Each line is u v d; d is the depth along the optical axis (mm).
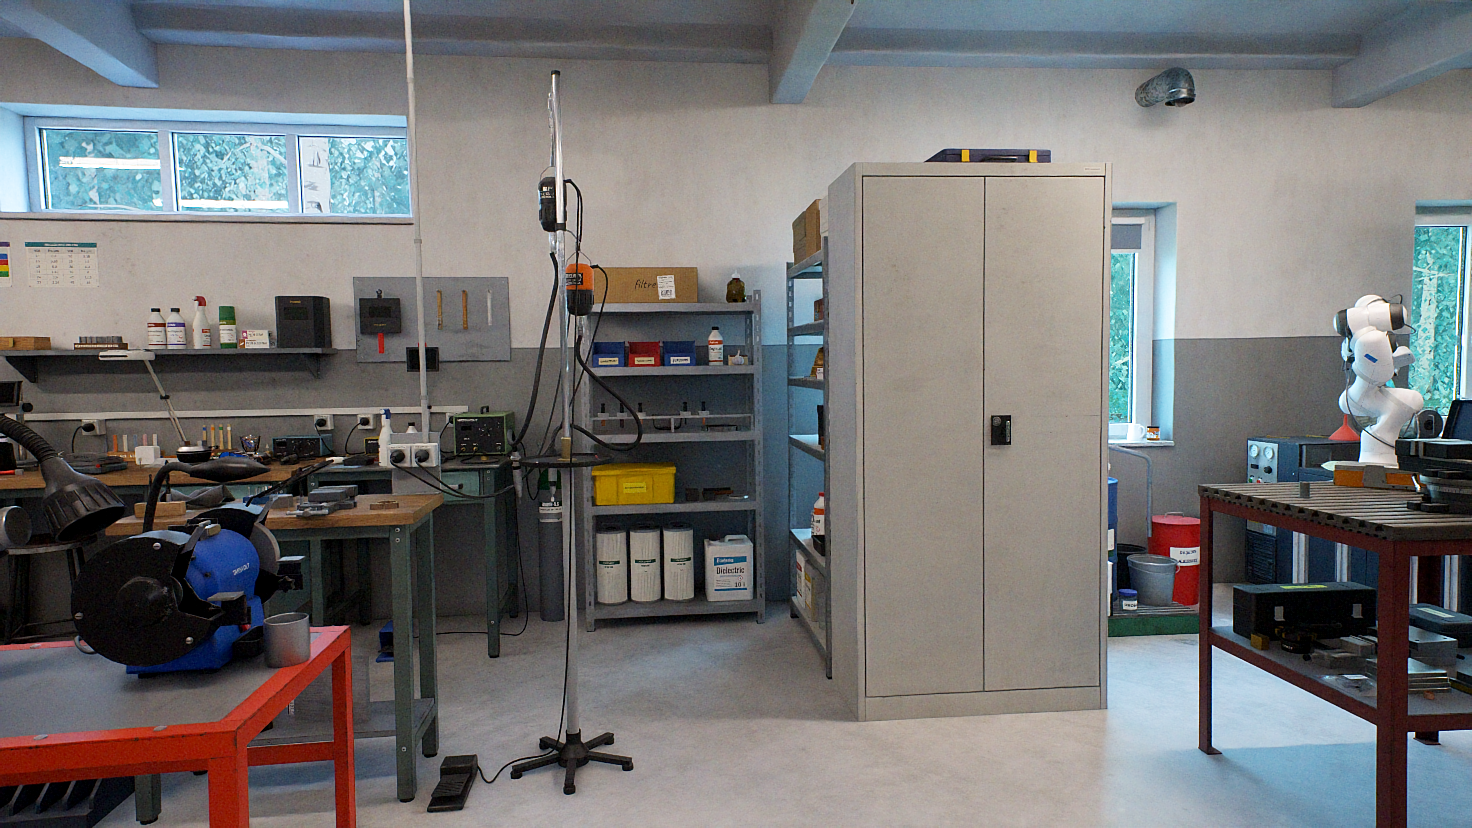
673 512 4655
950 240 3086
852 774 2759
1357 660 2530
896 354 3088
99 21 3823
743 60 4519
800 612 4179
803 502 4728
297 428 4425
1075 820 2483
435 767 2859
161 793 2744
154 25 4098
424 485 2924
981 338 3118
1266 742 2977
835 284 3350
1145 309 5062
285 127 4528
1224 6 4293
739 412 4663
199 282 4338
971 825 2458
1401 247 5014
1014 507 3168
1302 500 2563
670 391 4616
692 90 4540
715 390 4642
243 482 3740
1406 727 2198
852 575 3179
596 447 4591
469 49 4332
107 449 4244
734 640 4084
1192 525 4546
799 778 2737
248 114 4367
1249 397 4970
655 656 3880
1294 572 3552
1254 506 2627
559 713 3271
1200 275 4897
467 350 4477
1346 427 4490
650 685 3535
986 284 3109
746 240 4614
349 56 4353
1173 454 4941
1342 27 4605
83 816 2531
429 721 2843
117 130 4471
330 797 2682
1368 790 2660
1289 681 2525
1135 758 2858
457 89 4416
